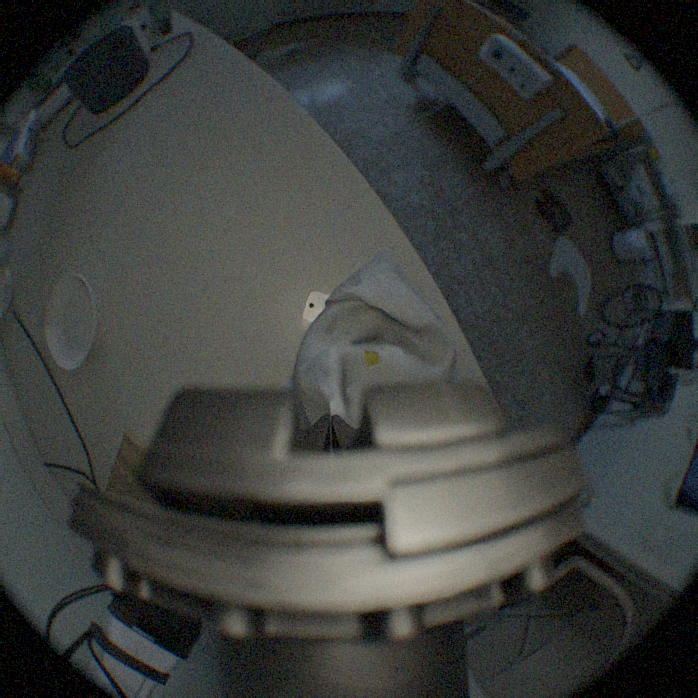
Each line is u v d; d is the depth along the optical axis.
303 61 1.003
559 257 1.290
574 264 1.316
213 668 0.153
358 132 1.092
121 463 0.205
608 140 1.006
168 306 0.215
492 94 0.685
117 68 0.100
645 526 0.440
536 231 1.264
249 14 0.653
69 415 0.195
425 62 0.752
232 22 0.673
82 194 0.182
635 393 1.094
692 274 0.742
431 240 1.174
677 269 1.016
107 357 0.207
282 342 0.232
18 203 0.141
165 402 0.219
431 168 1.154
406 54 0.770
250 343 0.228
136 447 0.207
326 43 1.001
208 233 0.216
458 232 1.191
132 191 0.197
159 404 0.219
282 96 0.212
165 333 0.216
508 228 1.232
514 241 1.241
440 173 1.162
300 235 0.228
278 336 0.231
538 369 1.309
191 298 0.218
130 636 0.055
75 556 0.141
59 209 0.175
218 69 0.193
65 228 0.182
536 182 1.256
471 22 0.369
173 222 0.209
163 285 0.213
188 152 0.204
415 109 1.121
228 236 0.219
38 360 0.185
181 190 0.208
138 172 0.196
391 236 0.239
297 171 0.223
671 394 0.731
